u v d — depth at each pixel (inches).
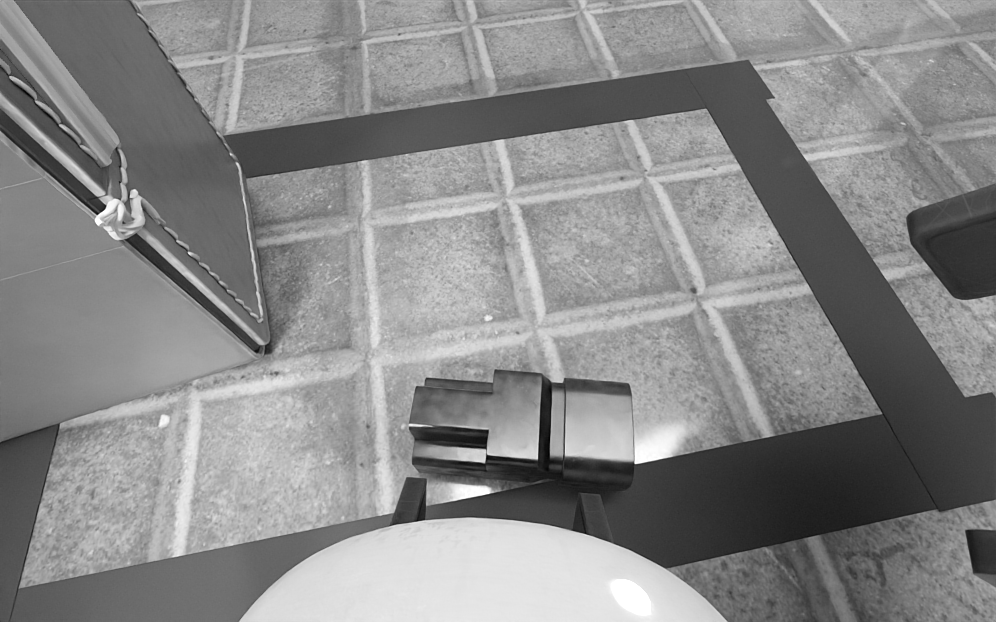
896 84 8.83
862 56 9.22
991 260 2.58
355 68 9.32
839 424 5.92
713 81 8.94
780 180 7.78
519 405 5.01
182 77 6.18
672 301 6.78
